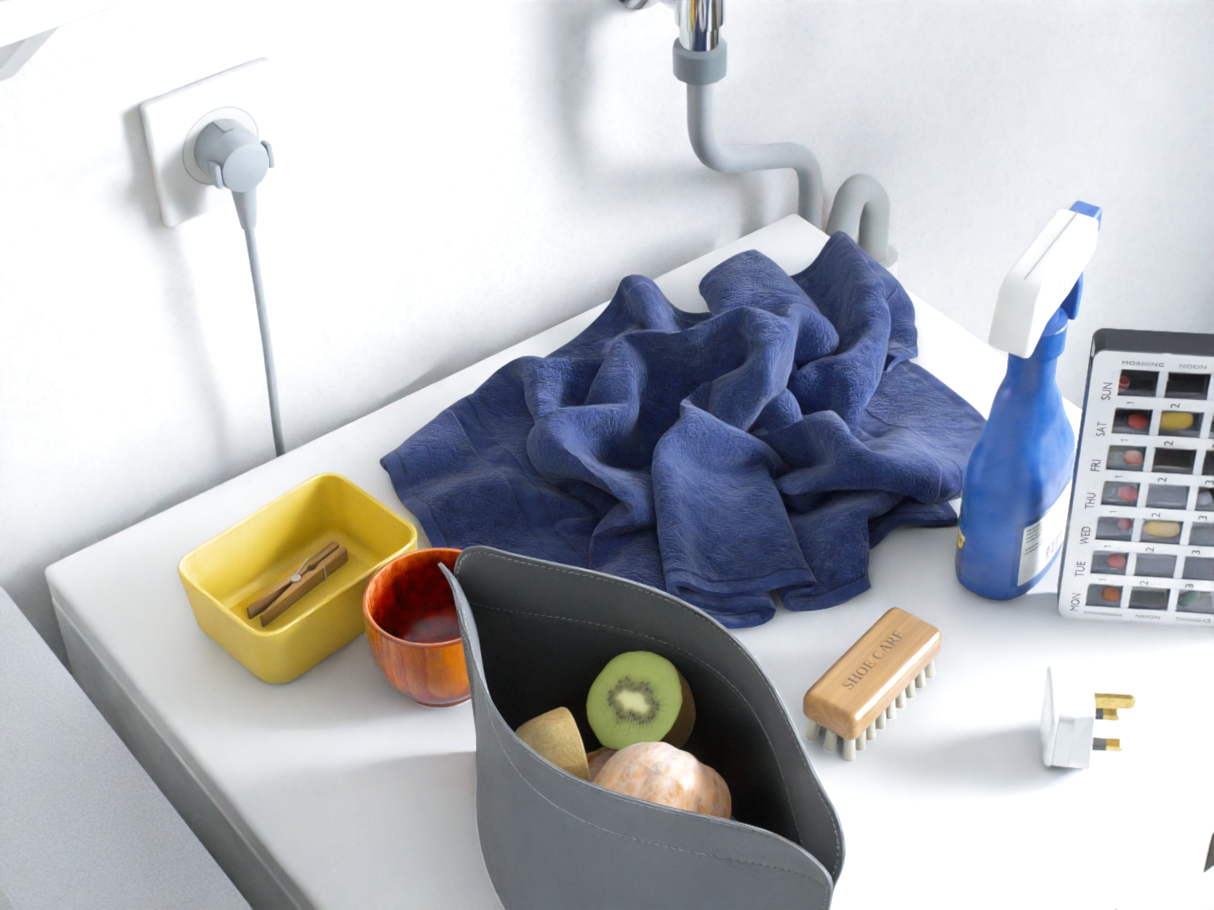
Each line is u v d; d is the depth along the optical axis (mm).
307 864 1170
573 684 1178
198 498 1391
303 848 1178
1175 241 2034
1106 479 1217
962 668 1261
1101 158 1892
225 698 1262
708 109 1462
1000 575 1282
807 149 1591
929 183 1764
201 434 1434
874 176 1717
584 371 1408
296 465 1412
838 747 1220
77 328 1330
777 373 1395
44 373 1332
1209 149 1988
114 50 1244
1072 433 1273
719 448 1353
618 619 1125
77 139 1260
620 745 1115
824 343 1428
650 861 1031
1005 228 1860
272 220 1377
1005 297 1171
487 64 1417
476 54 1407
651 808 1002
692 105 1460
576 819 1038
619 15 1465
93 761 1149
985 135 1776
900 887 1147
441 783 1209
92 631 1310
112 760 1149
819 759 1214
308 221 1395
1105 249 1970
